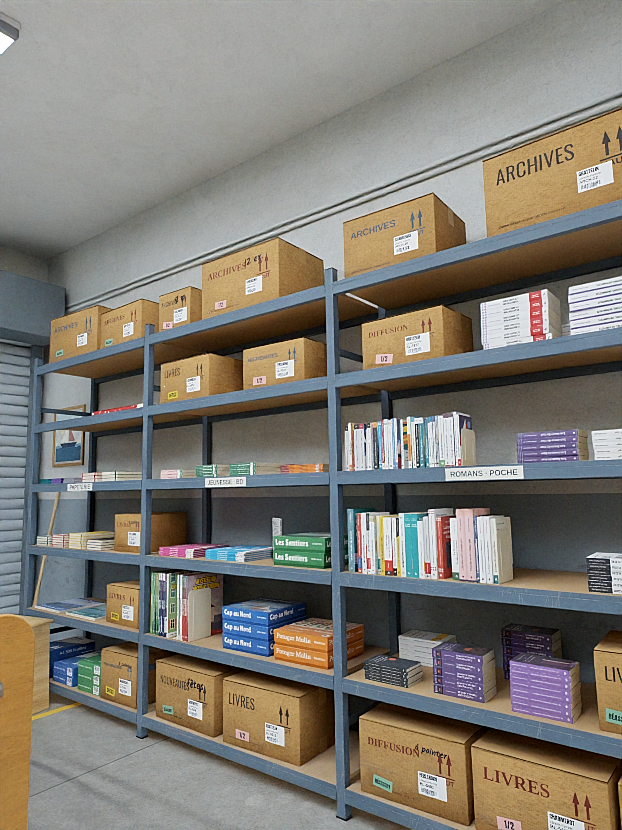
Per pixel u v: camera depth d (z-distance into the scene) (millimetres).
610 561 1670
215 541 3271
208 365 2814
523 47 2418
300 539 2378
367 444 2197
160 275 3777
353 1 2311
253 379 2623
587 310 1786
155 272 3816
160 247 3848
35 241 4435
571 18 2306
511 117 2422
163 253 3821
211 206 3564
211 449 3362
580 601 1678
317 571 2261
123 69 2657
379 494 2645
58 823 2106
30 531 3665
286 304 2492
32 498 3695
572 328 1805
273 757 2346
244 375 2659
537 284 2273
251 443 3170
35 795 2306
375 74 2719
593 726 1674
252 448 3162
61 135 3136
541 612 2169
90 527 3989
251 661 2427
